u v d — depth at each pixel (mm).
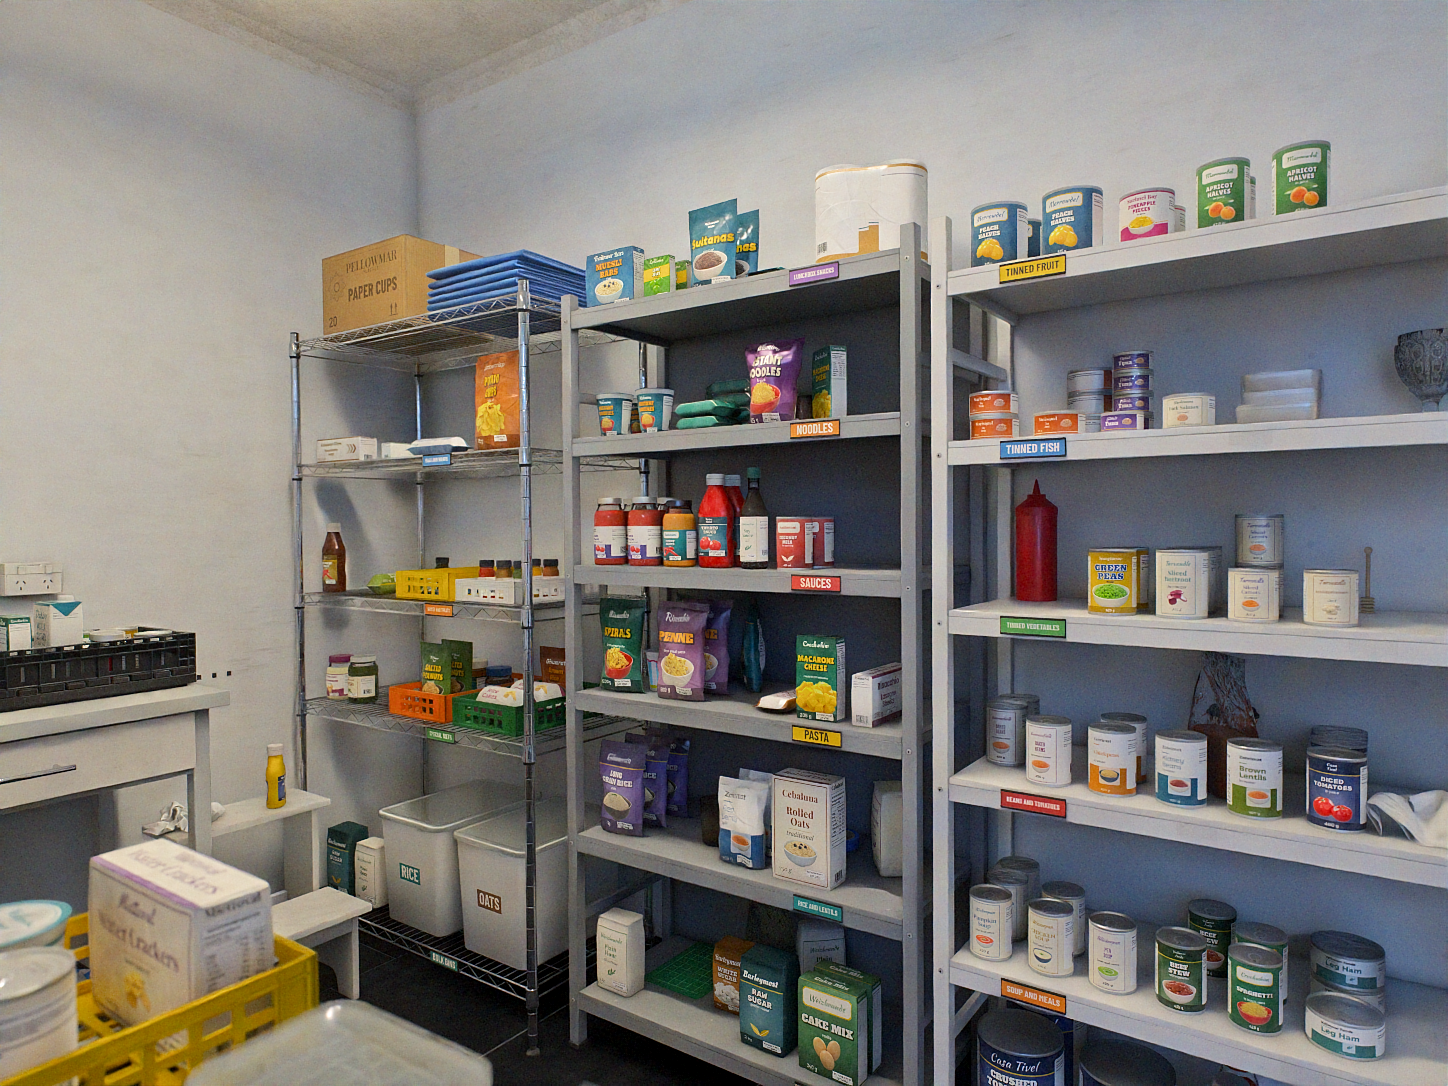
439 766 3088
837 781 1833
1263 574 1369
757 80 2294
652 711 2017
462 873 2336
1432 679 1516
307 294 2772
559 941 2313
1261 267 1550
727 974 2060
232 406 2591
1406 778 1539
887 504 2079
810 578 1774
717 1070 2083
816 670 1815
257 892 699
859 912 1731
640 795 2118
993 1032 1672
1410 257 1497
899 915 1699
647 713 2026
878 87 2104
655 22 2479
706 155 2390
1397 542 1539
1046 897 1631
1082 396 1645
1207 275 1598
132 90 2378
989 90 1955
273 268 2686
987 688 1962
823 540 1918
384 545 2994
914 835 1661
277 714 2703
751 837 1918
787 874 1865
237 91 2598
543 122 2735
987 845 1967
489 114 2872
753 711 1912
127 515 2373
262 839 2668
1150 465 1758
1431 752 1519
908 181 1810
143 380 2403
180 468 2479
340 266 2597
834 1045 1809
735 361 2312
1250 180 1457
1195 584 1428
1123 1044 1631
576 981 2169
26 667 1796
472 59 2809
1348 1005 1376
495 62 2804
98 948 755
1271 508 1644
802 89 2220
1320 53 1613
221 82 2562
